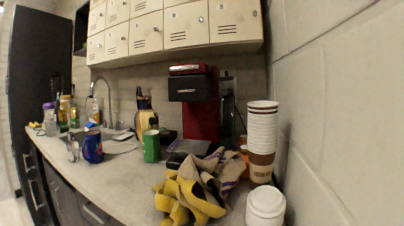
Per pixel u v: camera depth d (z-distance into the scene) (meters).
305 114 0.277
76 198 0.446
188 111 0.681
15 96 0.673
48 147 0.539
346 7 0.119
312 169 0.229
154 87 0.998
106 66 0.976
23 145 0.713
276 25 0.496
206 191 0.311
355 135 0.111
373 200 0.058
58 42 1.165
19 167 0.626
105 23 0.825
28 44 0.805
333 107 0.168
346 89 0.135
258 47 0.662
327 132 0.183
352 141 0.116
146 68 1.010
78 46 1.054
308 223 0.196
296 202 0.276
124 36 0.764
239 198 0.354
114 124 1.100
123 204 0.327
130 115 1.040
